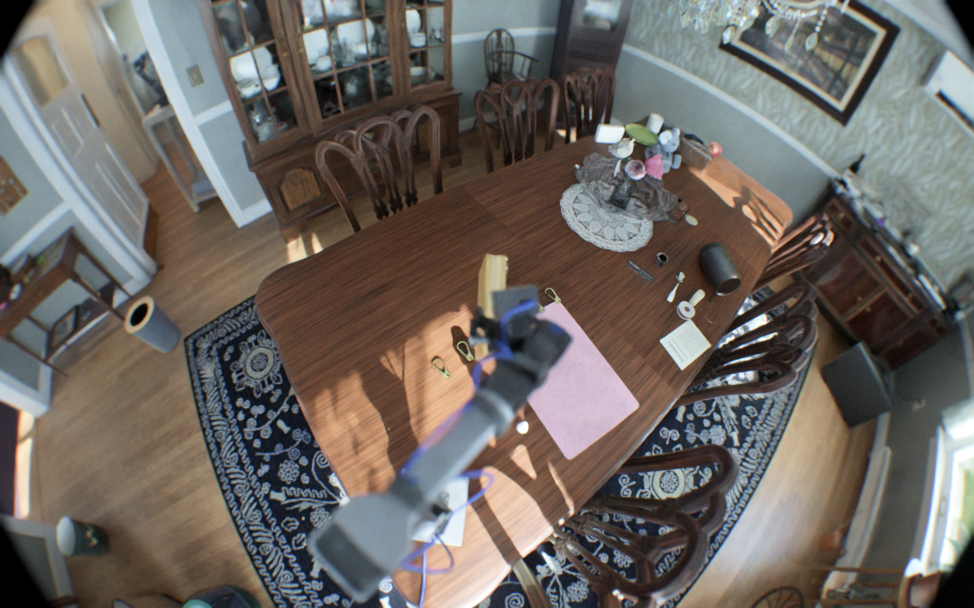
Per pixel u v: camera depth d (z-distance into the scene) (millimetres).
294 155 1677
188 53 1127
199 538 986
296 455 1312
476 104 1309
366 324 885
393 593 1019
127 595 667
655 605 372
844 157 1528
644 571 455
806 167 1835
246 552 1010
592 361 861
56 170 854
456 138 2399
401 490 291
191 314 1670
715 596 987
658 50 2348
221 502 1116
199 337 1585
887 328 1401
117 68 1812
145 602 602
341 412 742
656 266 1078
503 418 369
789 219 1374
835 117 1429
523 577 625
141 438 1183
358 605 967
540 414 773
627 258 1088
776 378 646
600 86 1731
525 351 443
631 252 1106
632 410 785
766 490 1275
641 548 506
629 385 828
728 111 2168
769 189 2201
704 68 2121
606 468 703
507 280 1001
